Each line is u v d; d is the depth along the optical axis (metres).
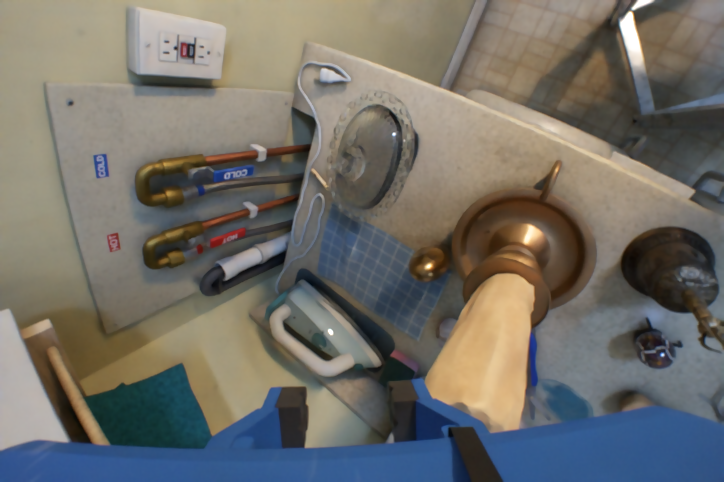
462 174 0.453
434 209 0.497
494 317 0.231
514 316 0.239
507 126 0.398
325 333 0.642
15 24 0.238
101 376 0.537
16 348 0.262
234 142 0.522
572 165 0.368
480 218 0.440
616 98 0.941
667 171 0.916
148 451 0.069
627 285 0.369
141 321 0.577
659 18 0.808
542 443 0.066
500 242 0.422
